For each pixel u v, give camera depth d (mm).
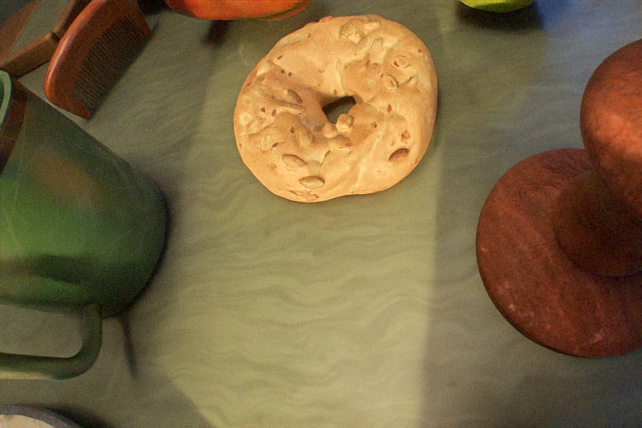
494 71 156
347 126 133
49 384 153
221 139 183
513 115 145
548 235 105
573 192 94
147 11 271
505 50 159
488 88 153
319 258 143
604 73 59
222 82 201
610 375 100
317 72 156
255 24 217
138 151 199
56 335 163
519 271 109
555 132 137
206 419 128
